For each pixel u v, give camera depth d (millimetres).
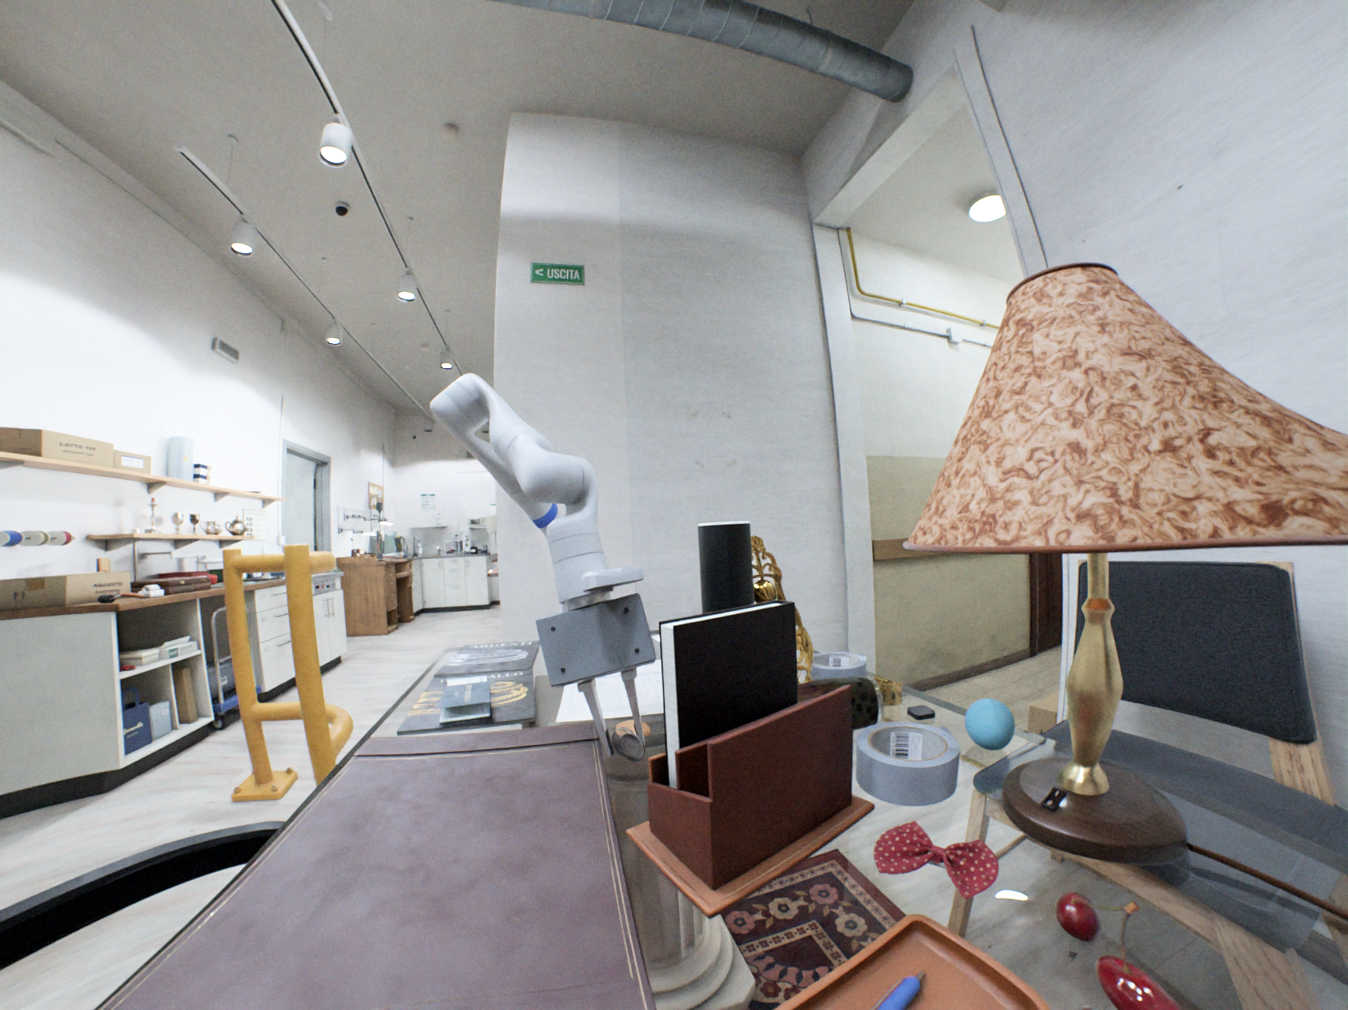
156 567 2024
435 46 1469
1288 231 667
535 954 232
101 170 1723
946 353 2622
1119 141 859
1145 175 822
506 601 1870
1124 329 236
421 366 5303
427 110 1812
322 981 192
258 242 2471
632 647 534
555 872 319
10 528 1409
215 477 2636
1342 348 627
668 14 1203
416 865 312
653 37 1565
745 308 2235
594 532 574
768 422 2239
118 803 1252
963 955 194
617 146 2085
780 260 2311
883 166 1857
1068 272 278
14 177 1521
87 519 1629
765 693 406
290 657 2747
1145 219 833
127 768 1377
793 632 431
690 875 310
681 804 324
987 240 2390
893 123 1612
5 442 1364
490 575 2386
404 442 6879
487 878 306
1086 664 306
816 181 2284
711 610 587
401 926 241
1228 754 745
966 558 2586
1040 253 1134
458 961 218
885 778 393
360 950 214
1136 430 209
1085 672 305
